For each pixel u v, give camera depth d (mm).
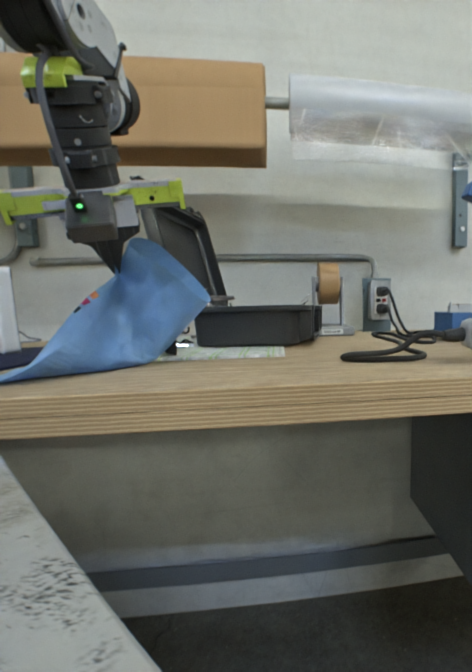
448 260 1215
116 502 1150
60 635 88
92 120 358
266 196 1078
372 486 1306
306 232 1118
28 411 326
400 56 1072
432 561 1410
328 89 788
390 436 1285
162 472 1162
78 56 321
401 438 1294
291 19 999
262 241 1099
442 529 1012
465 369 449
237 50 989
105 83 376
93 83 349
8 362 532
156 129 727
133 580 1156
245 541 1255
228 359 553
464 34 1093
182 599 1249
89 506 1136
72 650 84
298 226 1110
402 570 1392
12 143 681
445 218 1188
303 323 689
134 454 1135
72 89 332
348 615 1260
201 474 1187
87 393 337
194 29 958
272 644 1139
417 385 394
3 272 626
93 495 1132
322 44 1027
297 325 680
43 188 385
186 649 1109
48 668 79
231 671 1041
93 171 378
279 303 1140
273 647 1128
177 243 759
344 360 506
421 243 1188
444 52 1093
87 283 1026
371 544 1347
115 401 340
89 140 363
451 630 1188
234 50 987
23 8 294
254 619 1237
